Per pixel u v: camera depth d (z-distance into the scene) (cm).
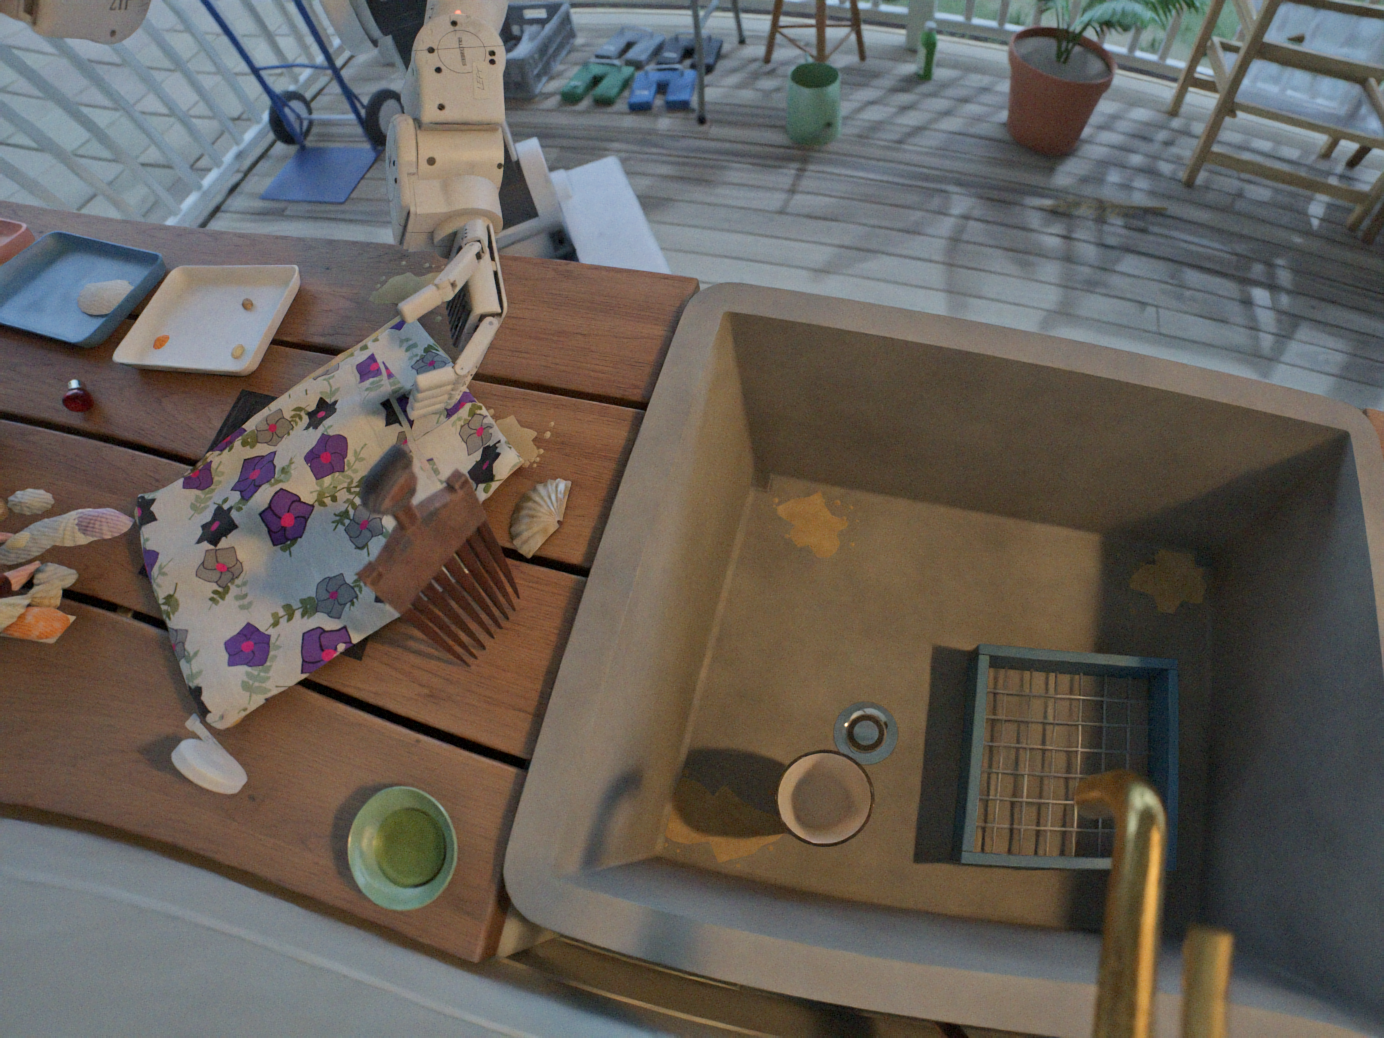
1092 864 61.3
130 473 58.5
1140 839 26.0
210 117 242.2
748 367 71.2
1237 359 174.3
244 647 48.1
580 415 61.1
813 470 85.1
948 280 185.8
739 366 71.4
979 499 82.9
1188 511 75.8
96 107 249.0
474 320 54.5
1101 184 205.5
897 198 200.7
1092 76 189.9
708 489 69.4
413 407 53.1
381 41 239.5
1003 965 42.4
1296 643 60.4
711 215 197.7
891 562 82.6
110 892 36.7
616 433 60.2
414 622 41.3
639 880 50.9
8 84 255.7
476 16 56.9
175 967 30.3
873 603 80.3
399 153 53.2
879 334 63.4
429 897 40.6
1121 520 80.3
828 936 44.7
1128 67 249.6
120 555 54.3
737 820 69.0
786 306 65.0
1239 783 63.1
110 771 45.6
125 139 236.4
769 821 69.1
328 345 65.6
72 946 30.7
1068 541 83.5
